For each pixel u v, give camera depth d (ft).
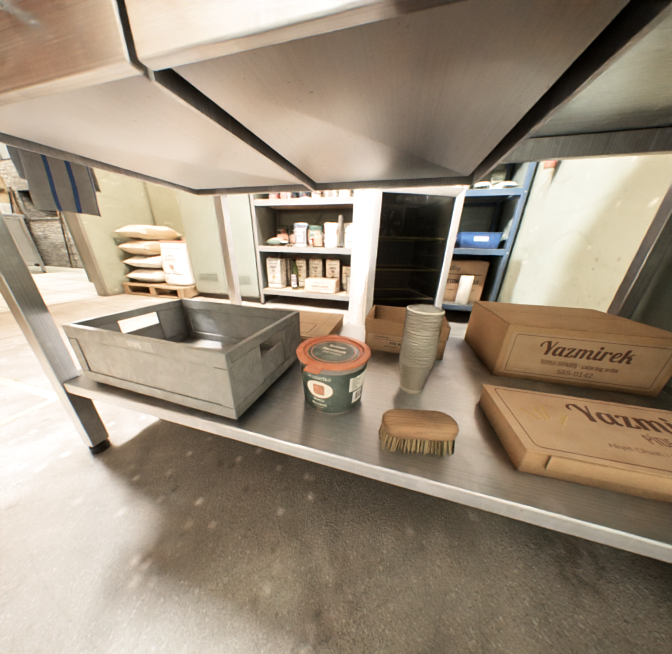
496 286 5.303
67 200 1.845
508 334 1.829
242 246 6.759
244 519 1.562
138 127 1.187
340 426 1.370
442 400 1.633
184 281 7.750
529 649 1.080
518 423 1.215
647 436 1.151
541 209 4.148
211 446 2.120
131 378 1.548
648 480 0.961
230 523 1.538
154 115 1.071
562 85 0.854
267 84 0.845
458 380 1.891
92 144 1.411
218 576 1.291
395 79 0.803
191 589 1.239
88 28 0.732
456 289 5.922
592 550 1.448
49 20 0.757
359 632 1.115
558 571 1.348
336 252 6.054
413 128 1.124
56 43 0.778
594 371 1.768
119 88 0.889
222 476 1.848
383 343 2.355
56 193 1.775
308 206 6.639
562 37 0.631
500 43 0.654
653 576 1.338
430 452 1.210
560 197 3.675
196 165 1.737
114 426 2.320
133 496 1.685
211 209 6.607
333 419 1.425
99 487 1.741
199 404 1.408
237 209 6.386
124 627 1.111
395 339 2.297
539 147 2.011
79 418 1.851
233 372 1.272
